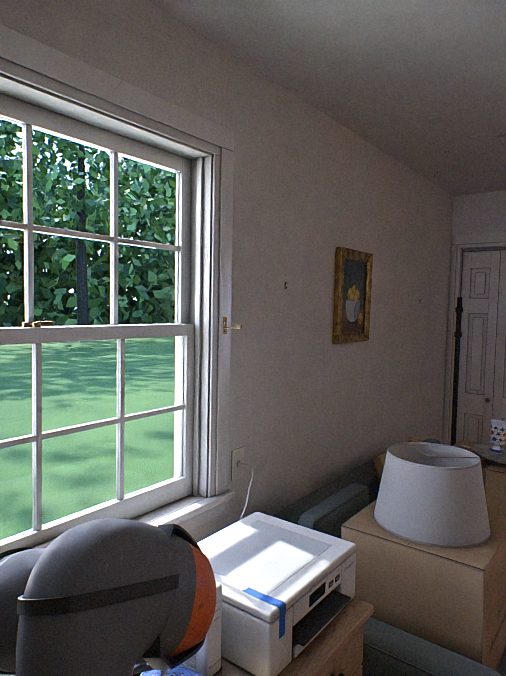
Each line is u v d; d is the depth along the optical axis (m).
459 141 2.605
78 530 0.517
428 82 1.935
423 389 3.553
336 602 1.337
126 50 1.397
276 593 1.191
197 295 1.734
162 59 1.500
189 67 1.589
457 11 1.477
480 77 1.890
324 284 2.349
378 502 1.789
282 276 2.067
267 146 1.937
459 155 2.841
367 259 2.642
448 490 1.614
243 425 1.912
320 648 1.246
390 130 2.457
